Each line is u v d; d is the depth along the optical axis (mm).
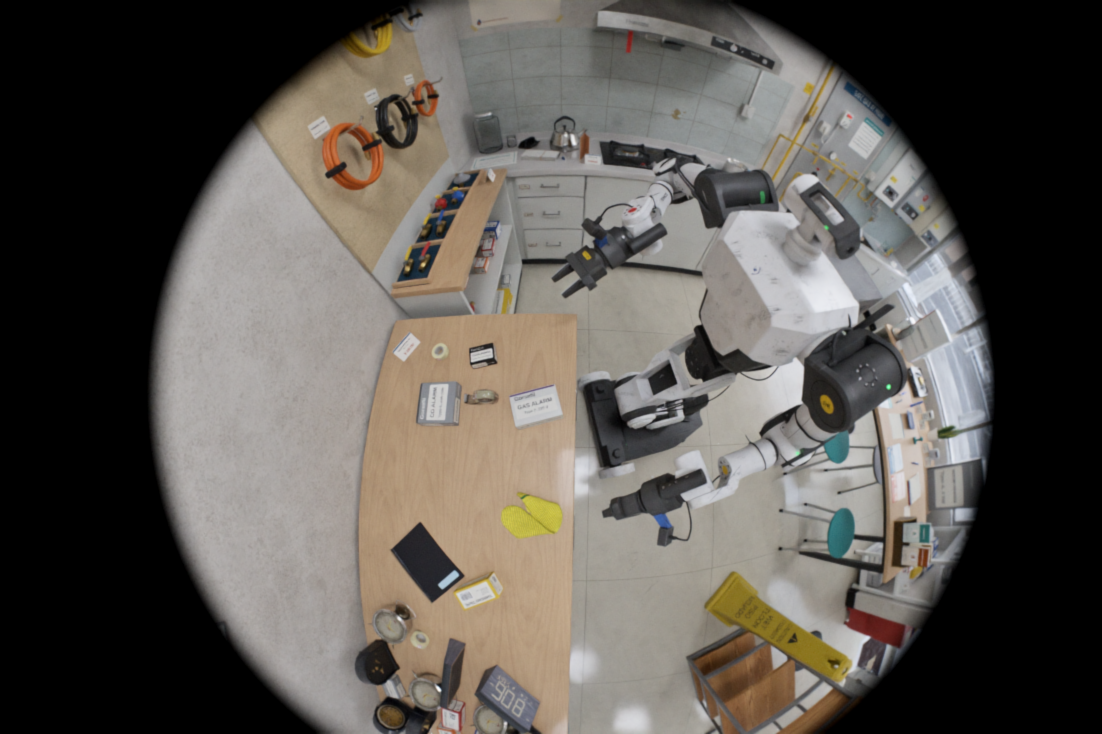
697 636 1073
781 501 1337
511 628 519
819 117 627
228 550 172
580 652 1066
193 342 146
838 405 232
